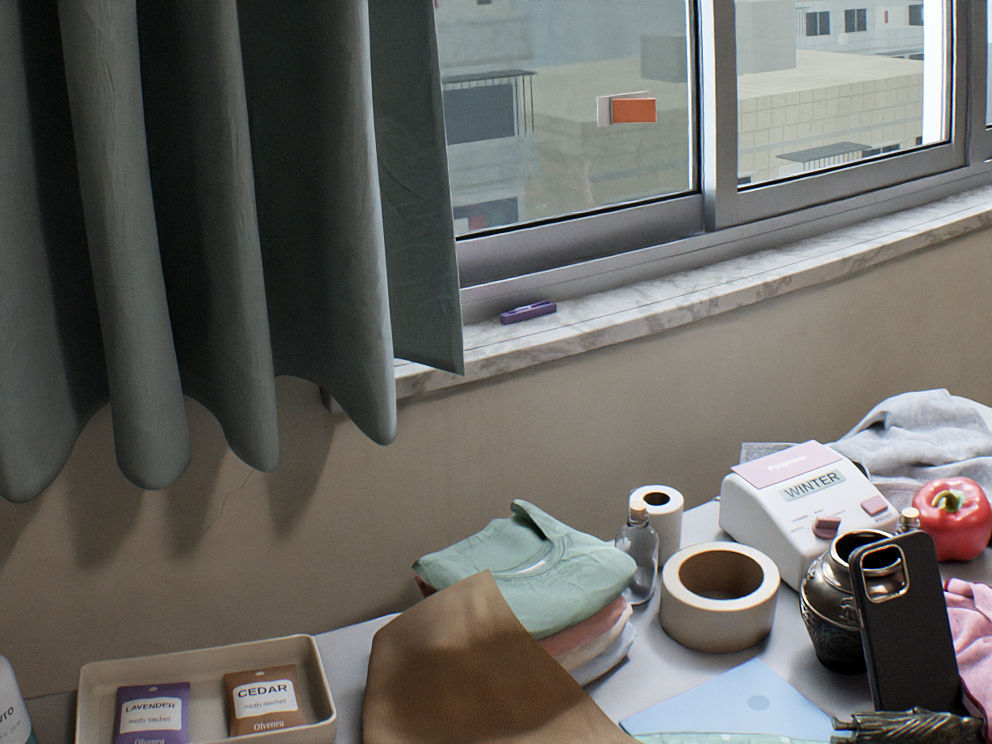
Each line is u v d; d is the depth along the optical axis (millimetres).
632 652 696
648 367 1089
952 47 1382
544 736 594
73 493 840
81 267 811
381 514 972
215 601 909
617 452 1088
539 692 617
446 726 610
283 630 944
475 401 1000
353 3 683
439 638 634
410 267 890
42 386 700
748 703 604
